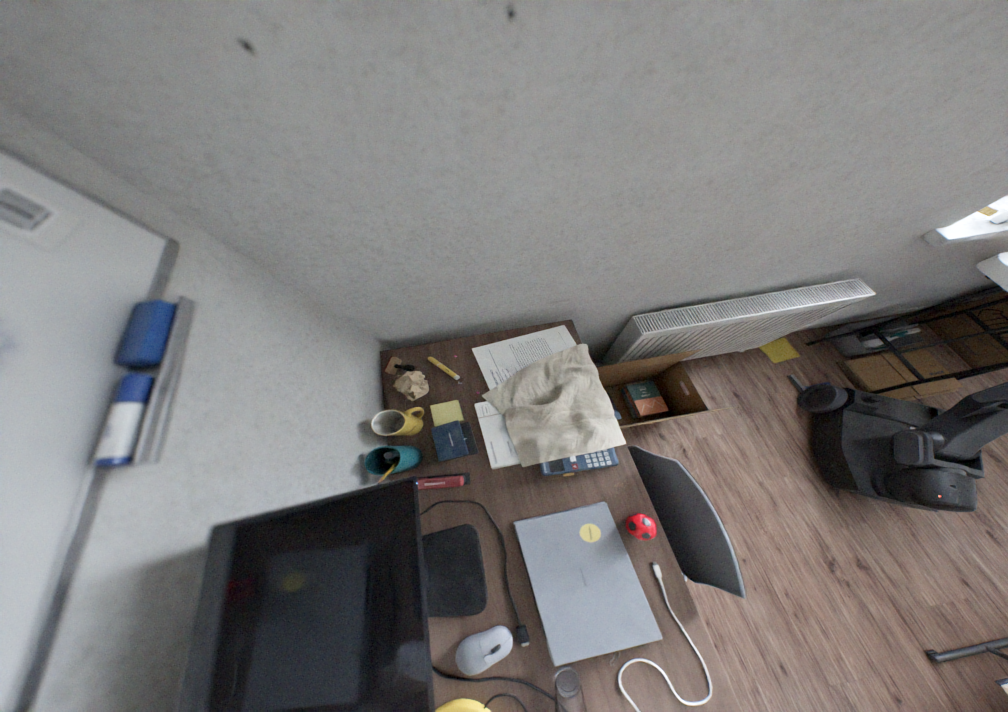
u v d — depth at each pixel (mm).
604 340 1116
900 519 1161
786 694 963
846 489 1114
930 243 733
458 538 546
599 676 468
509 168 365
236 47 227
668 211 491
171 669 231
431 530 565
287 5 212
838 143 418
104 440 217
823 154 433
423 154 330
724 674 463
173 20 209
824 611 1049
